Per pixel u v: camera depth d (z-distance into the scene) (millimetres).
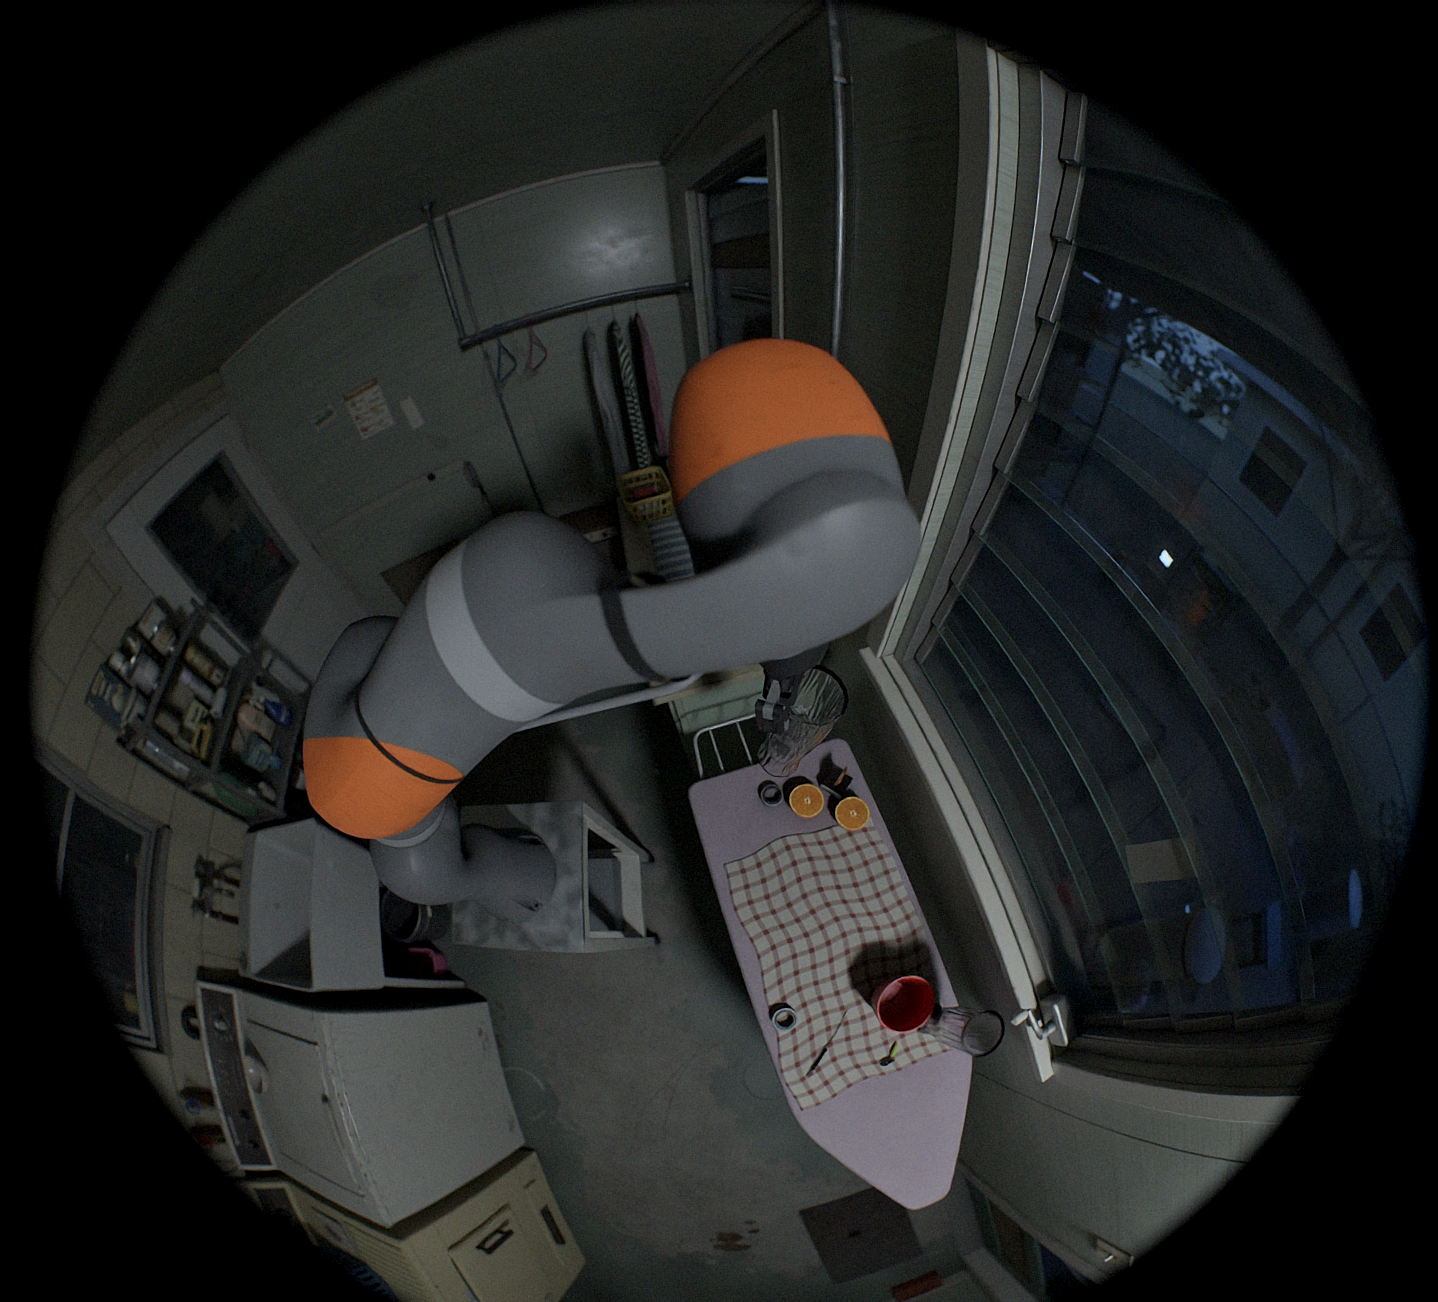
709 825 835
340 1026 532
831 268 430
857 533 159
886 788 893
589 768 1863
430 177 324
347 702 222
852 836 801
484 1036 1093
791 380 159
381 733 208
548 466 1868
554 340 1345
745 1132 974
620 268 1149
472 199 617
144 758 396
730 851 803
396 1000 1108
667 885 1562
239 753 901
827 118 192
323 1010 523
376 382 1120
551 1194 718
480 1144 680
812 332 577
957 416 373
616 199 860
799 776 883
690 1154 917
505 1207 495
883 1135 447
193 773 591
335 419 1136
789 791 866
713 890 1545
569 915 818
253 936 608
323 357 867
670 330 1466
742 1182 831
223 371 523
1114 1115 186
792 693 408
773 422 160
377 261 662
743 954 688
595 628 191
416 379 1214
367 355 994
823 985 643
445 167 310
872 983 634
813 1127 477
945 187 177
